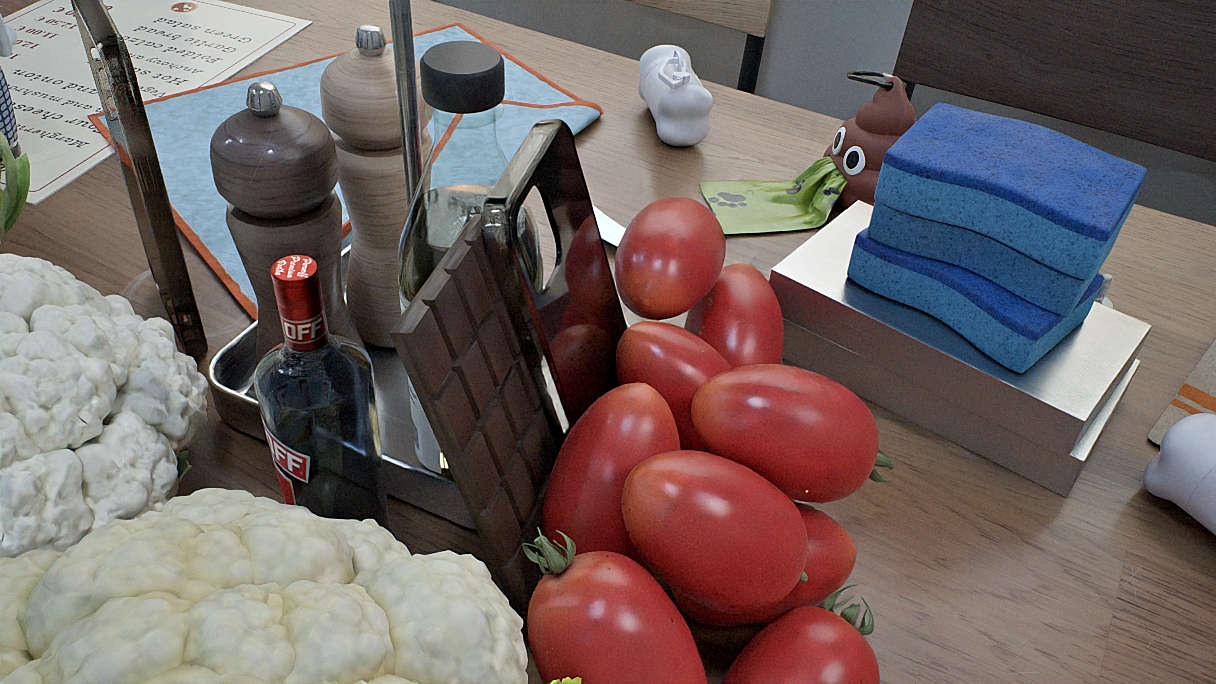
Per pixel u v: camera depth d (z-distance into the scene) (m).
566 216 0.406
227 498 0.312
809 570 0.397
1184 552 0.464
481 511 0.362
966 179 0.452
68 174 0.651
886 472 0.492
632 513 0.344
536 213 0.646
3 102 0.630
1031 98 1.017
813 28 1.183
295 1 0.871
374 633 0.253
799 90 1.235
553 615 0.323
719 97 0.777
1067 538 0.467
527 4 1.355
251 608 0.245
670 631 0.327
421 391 0.329
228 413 0.482
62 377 0.379
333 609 0.249
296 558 0.274
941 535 0.464
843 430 0.384
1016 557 0.457
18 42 0.784
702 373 0.437
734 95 0.781
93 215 0.621
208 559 0.263
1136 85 0.971
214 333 0.545
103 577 0.249
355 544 0.308
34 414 0.367
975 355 0.483
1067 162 0.463
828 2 1.158
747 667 0.362
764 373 0.387
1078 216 0.429
